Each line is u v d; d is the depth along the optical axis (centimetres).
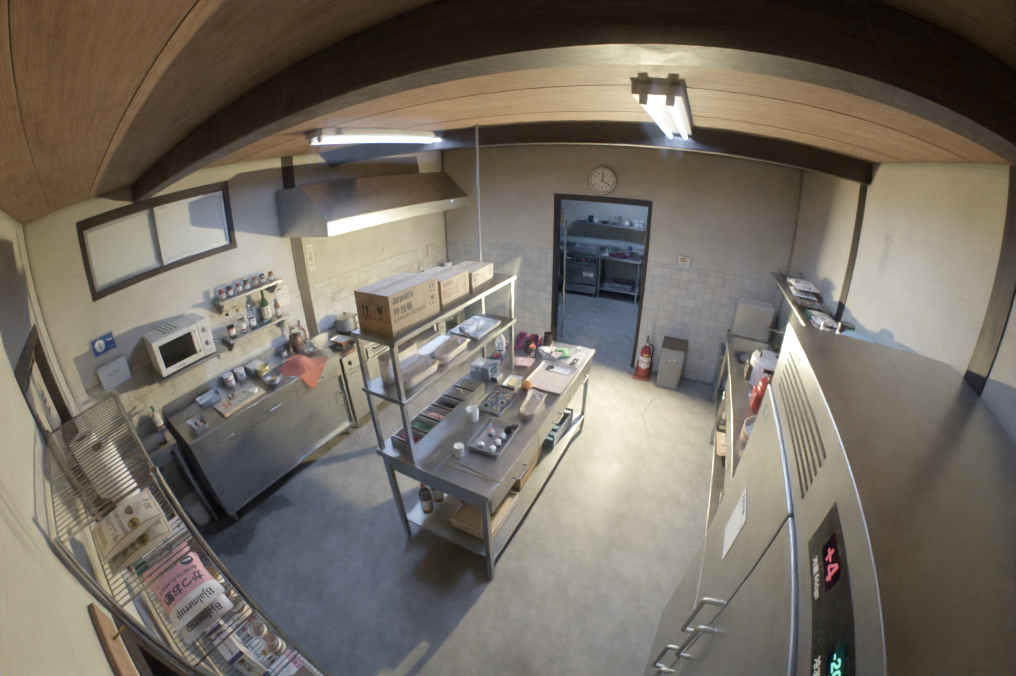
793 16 27.9
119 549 50.8
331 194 278.3
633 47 41.9
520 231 462.5
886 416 55.1
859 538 35.2
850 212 177.6
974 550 22.7
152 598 80.6
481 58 50.5
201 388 247.6
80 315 147.1
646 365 433.3
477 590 211.8
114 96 39.8
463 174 463.3
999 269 48.2
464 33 48.8
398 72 56.6
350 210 282.8
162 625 68.8
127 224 171.5
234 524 237.1
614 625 186.1
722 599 86.2
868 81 27.8
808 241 271.7
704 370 424.3
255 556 215.0
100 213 145.8
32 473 38.2
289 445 281.6
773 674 38.9
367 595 202.6
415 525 258.0
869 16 21.6
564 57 49.7
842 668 24.3
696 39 36.1
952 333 75.4
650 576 214.9
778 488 75.4
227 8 31.3
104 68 27.6
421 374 194.7
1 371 37.0
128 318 183.5
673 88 98.4
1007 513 23.6
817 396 67.2
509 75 103.4
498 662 168.1
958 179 64.7
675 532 245.3
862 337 136.7
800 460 68.2
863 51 25.0
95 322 159.1
